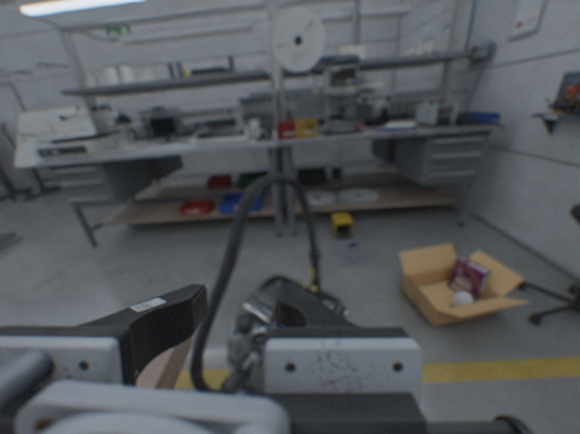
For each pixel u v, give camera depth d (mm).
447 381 984
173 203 2684
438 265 1464
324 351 62
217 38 3649
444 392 949
